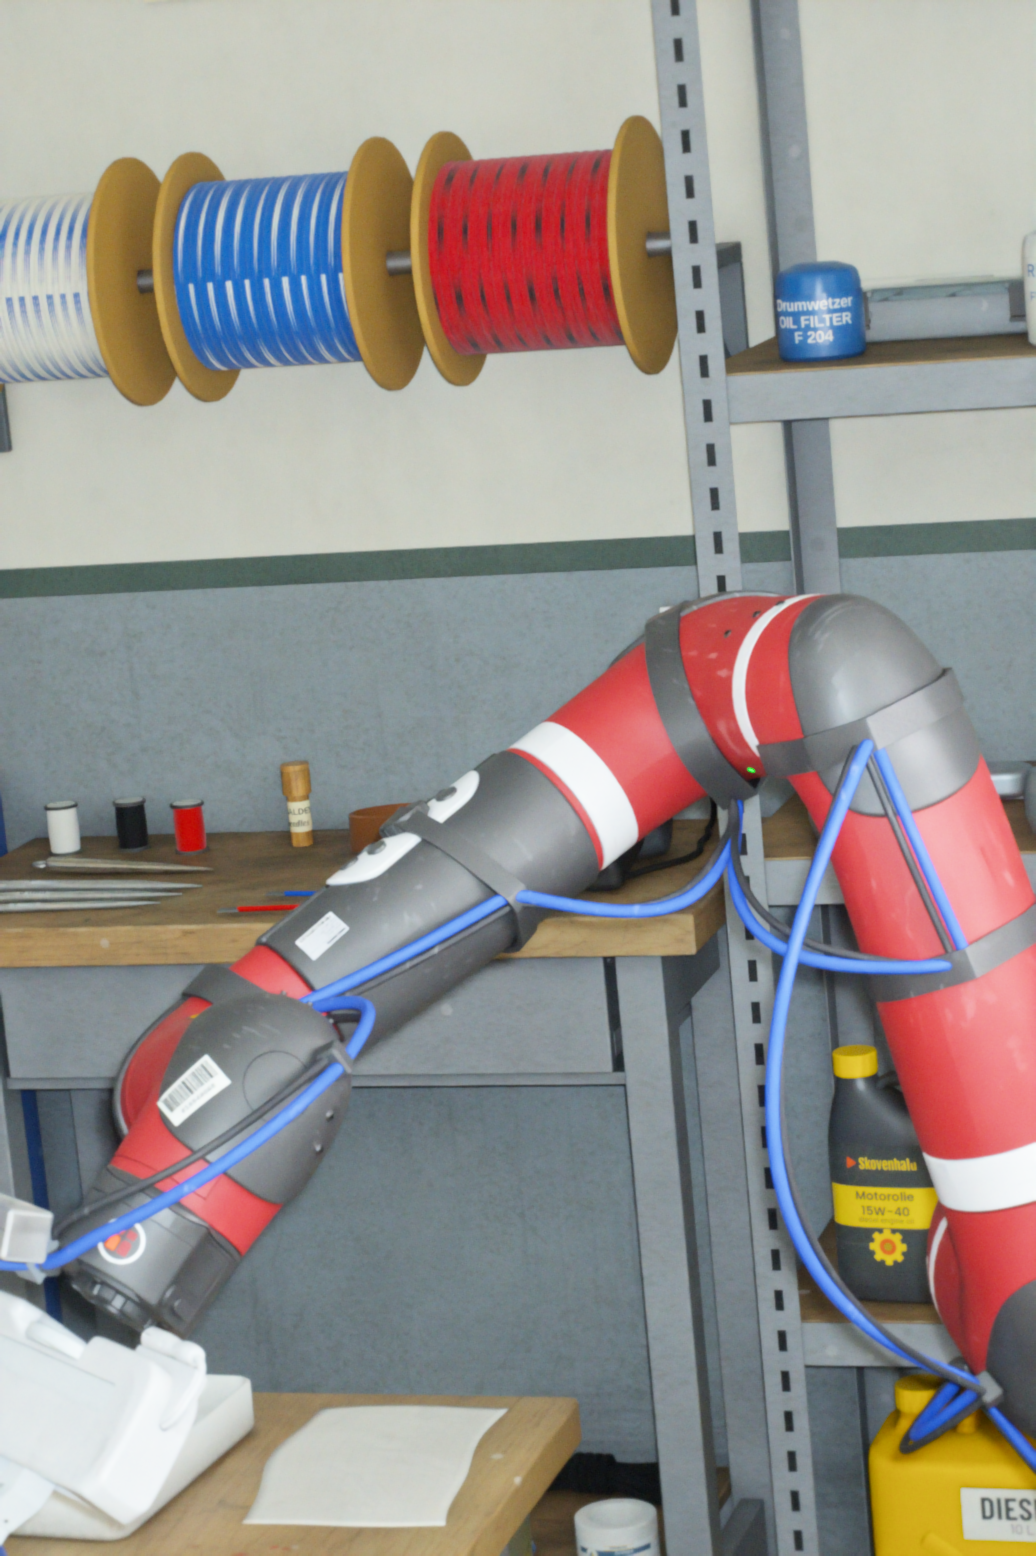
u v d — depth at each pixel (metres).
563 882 2.220
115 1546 2.400
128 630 3.998
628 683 2.250
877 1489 3.667
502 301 3.574
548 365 3.817
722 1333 3.878
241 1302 4.123
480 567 3.879
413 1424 2.559
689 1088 3.933
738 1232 3.851
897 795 2.107
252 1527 2.411
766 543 3.793
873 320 3.515
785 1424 3.545
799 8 3.677
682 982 3.657
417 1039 3.628
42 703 4.042
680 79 3.315
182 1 3.843
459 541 3.881
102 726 4.029
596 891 3.592
